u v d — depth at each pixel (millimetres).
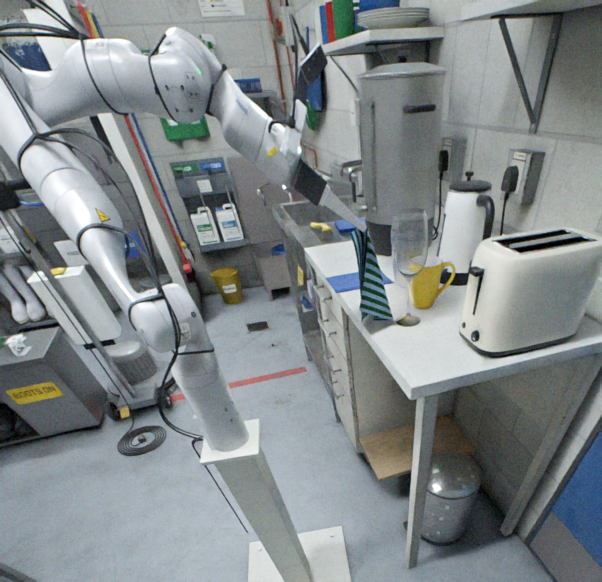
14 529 1673
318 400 2236
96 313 1775
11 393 1850
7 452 2045
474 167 1120
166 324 562
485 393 1437
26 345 1860
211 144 2726
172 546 1569
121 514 1702
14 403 1890
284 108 2683
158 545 1575
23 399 1890
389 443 1610
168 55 473
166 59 473
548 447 1091
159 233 2467
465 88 1059
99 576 1487
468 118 1083
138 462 1937
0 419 2053
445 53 1094
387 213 1131
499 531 1541
